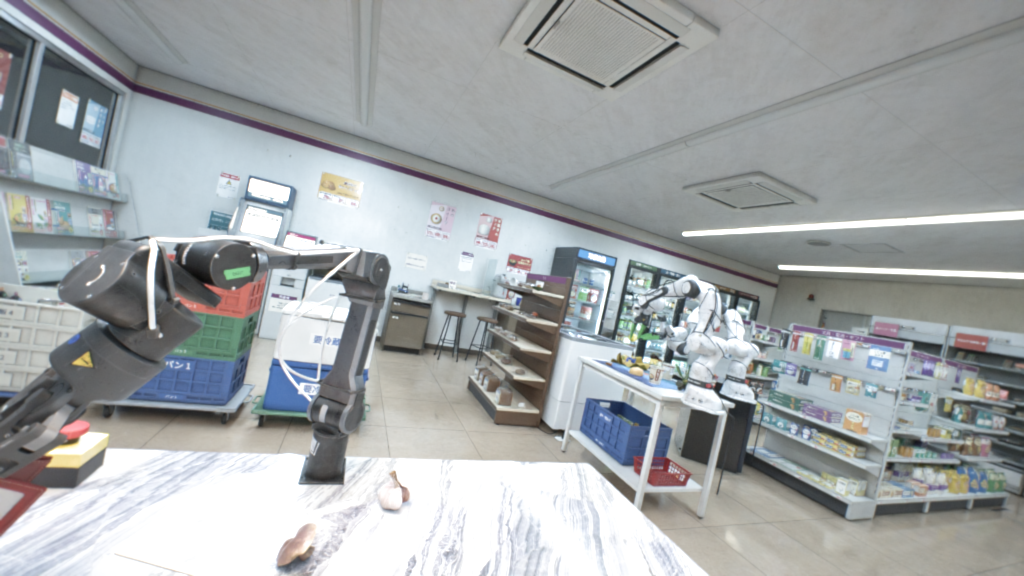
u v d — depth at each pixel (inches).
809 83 85.41
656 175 162.05
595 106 116.37
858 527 106.91
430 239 216.86
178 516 21.43
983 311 218.37
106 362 13.96
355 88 140.15
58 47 123.78
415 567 21.62
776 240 222.18
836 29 69.56
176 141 170.92
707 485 92.80
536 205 239.33
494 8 83.84
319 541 21.95
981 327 217.87
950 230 150.18
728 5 69.72
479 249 228.08
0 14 103.75
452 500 28.83
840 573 82.08
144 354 14.92
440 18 91.12
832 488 116.25
